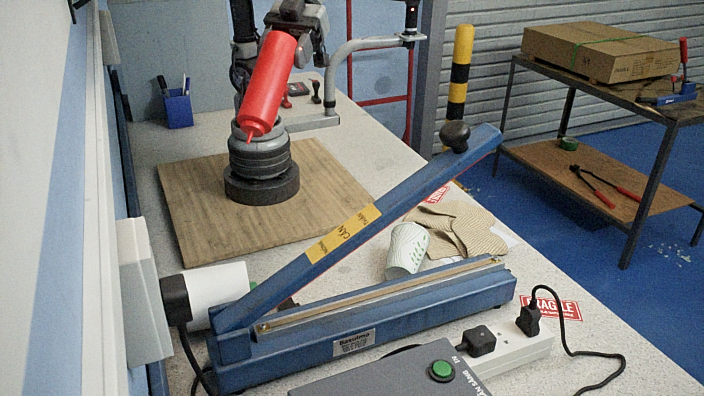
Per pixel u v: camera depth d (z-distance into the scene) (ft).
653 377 2.554
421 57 9.298
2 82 0.805
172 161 4.524
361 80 9.157
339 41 8.637
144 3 4.794
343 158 4.602
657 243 8.105
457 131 2.321
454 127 2.350
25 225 0.760
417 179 2.422
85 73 2.390
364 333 2.583
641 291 7.129
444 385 1.810
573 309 2.961
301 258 2.406
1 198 0.670
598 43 7.611
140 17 4.836
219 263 3.301
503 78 10.059
